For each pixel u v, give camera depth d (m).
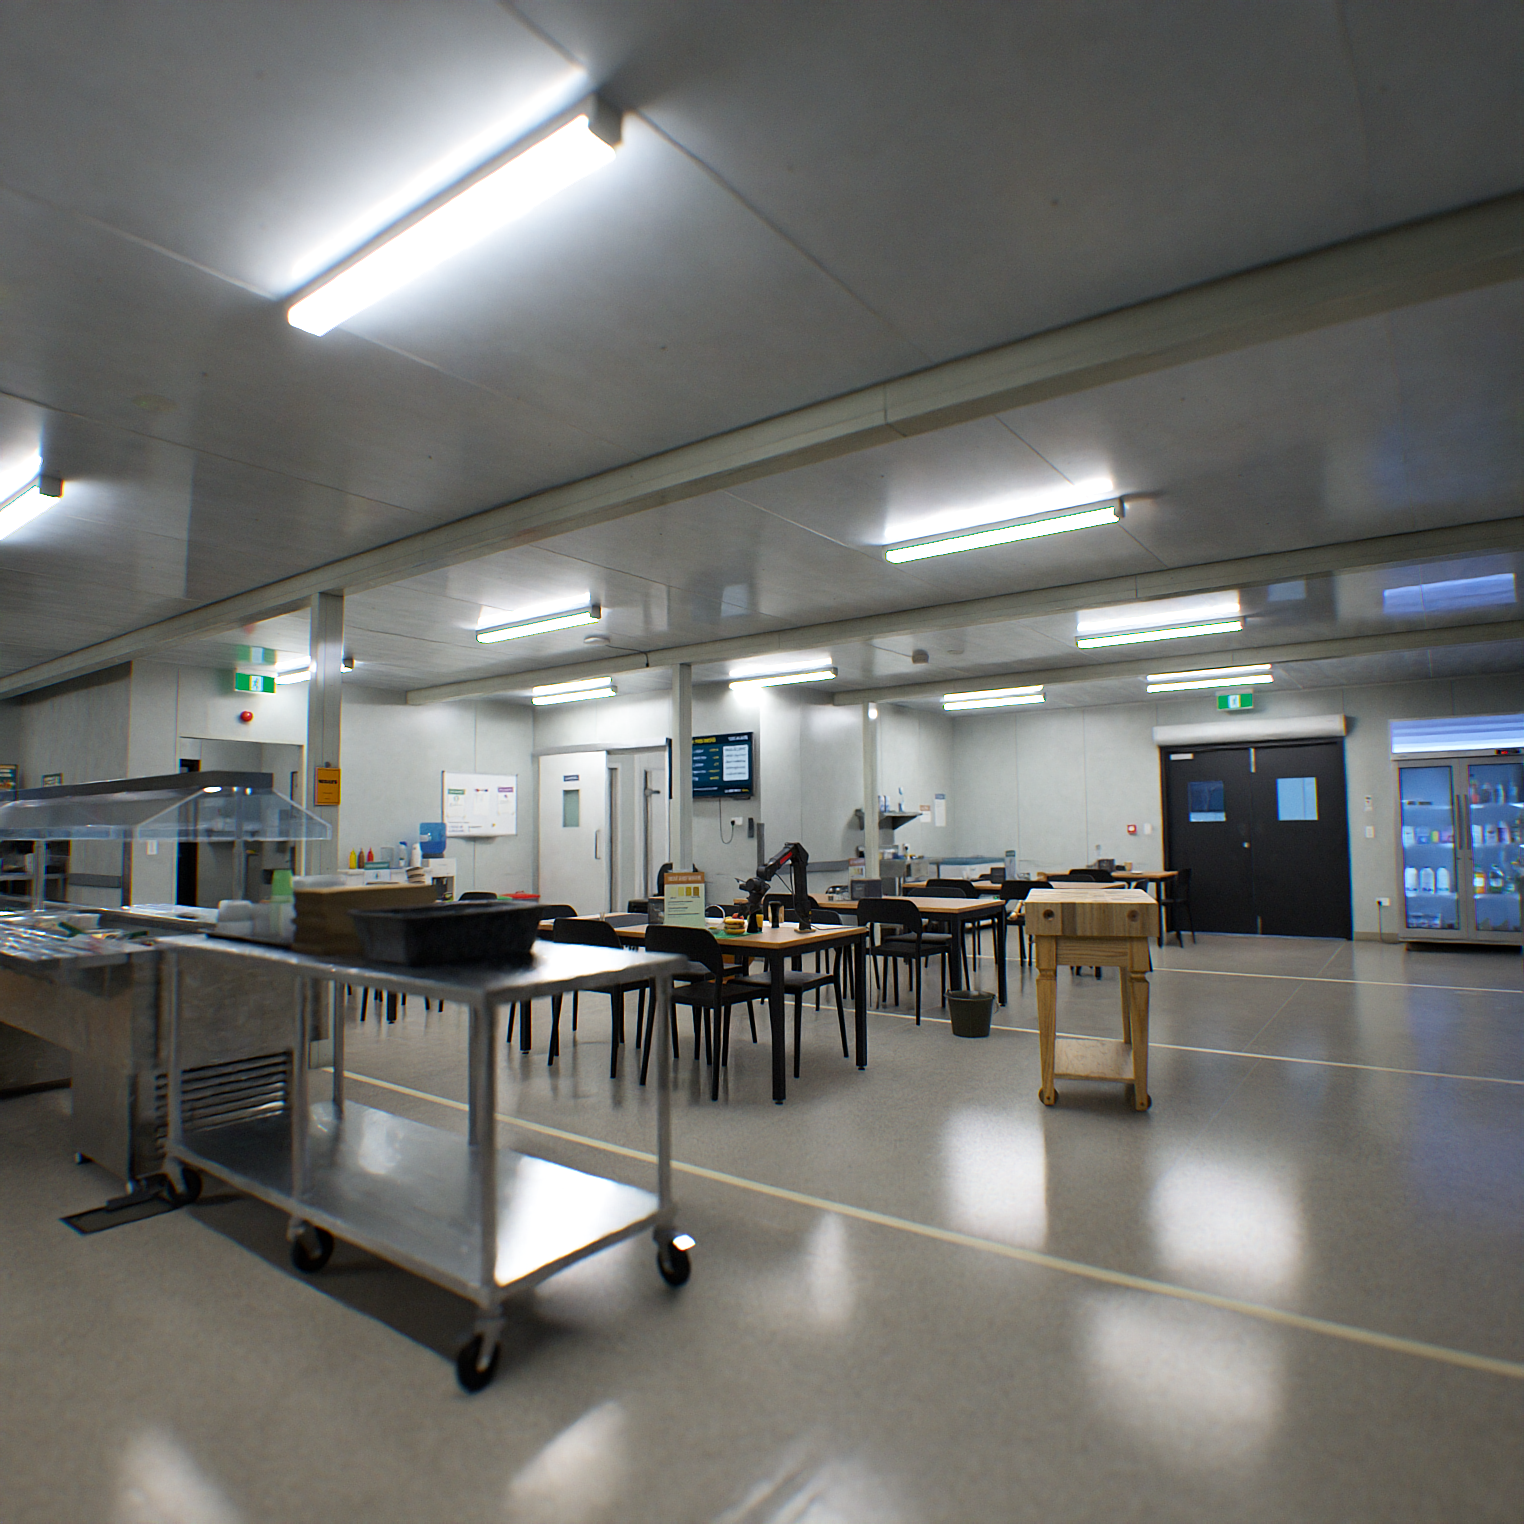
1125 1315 2.380
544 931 5.284
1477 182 2.062
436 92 1.810
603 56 1.734
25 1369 2.115
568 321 2.679
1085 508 4.265
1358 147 1.964
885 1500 1.722
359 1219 2.501
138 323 2.616
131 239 2.234
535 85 1.801
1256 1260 2.661
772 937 4.568
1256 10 1.621
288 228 2.220
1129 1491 1.726
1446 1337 2.205
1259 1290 2.484
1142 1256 2.712
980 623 6.156
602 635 7.088
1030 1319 2.375
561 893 10.576
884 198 2.157
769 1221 3.017
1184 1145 3.658
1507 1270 2.525
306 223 2.203
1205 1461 1.802
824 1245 2.835
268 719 8.594
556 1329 2.353
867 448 3.289
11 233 2.184
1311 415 3.319
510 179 1.973
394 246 2.215
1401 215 2.190
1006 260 2.402
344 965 2.532
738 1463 1.835
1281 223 2.234
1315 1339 2.229
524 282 2.479
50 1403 1.987
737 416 3.329
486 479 3.895
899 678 9.295
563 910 5.958
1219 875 10.660
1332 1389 2.021
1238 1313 2.368
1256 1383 2.058
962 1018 5.641
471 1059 3.131
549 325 2.699
